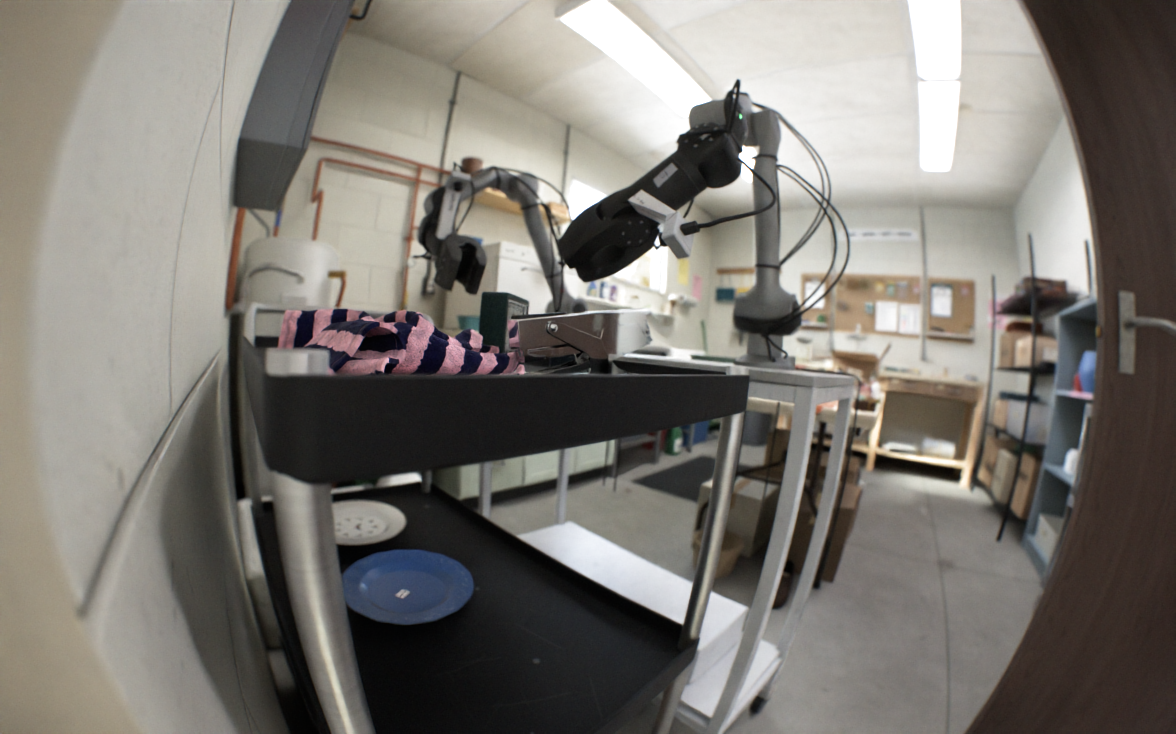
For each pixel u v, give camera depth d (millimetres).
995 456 1836
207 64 100
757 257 656
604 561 994
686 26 1562
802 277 3870
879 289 3244
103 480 56
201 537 209
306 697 271
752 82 1928
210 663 121
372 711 297
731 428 415
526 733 304
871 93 1646
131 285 80
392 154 1954
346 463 136
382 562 571
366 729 144
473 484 1895
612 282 3386
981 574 1102
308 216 1701
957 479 2523
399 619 440
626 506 2202
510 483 2058
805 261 3845
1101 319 303
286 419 122
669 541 1776
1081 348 986
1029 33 565
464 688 358
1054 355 1256
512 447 192
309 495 129
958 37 860
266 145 406
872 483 2592
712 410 346
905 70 1324
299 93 411
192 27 62
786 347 4044
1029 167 1464
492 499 2091
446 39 1773
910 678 699
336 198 1787
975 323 2569
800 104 2016
